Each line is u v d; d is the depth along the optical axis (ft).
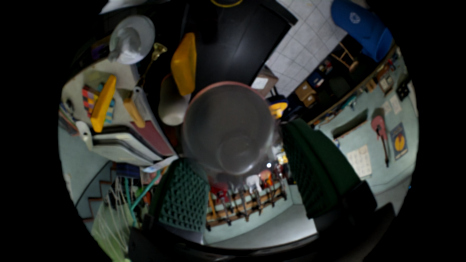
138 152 1.597
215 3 0.304
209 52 0.682
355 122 3.766
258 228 5.924
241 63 1.312
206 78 0.926
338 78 4.415
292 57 3.875
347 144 4.341
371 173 2.259
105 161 1.507
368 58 1.665
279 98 3.887
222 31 0.539
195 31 0.481
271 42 1.072
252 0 0.324
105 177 1.248
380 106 1.838
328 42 2.726
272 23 0.784
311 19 1.845
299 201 7.616
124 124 0.938
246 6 0.370
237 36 0.602
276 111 4.589
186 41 0.389
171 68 0.323
